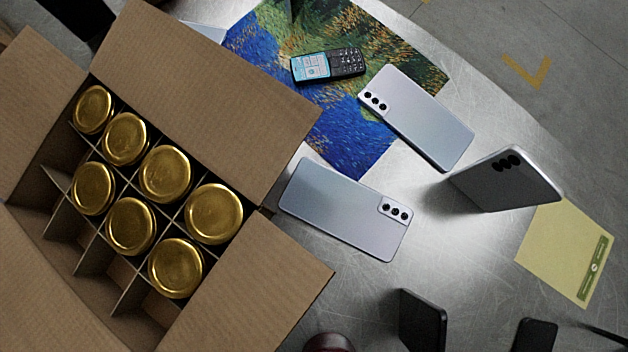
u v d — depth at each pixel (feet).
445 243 1.344
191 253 1.054
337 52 1.446
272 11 1.543
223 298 0.941
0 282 0.938
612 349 1.223
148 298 1.300
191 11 1.567
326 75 1.427
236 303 0.910
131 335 1.052
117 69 1.115
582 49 4.647
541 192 0.903
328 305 1.312
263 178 1.030
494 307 1.288
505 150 0.900
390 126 1.409
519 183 0.971
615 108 4.443
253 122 1.028
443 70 1.480
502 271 1.314
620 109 4.439
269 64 1.490
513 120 1.432
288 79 1.474
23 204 1.176
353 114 1.440
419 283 1.318
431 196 1.380
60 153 1.255
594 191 1.362
